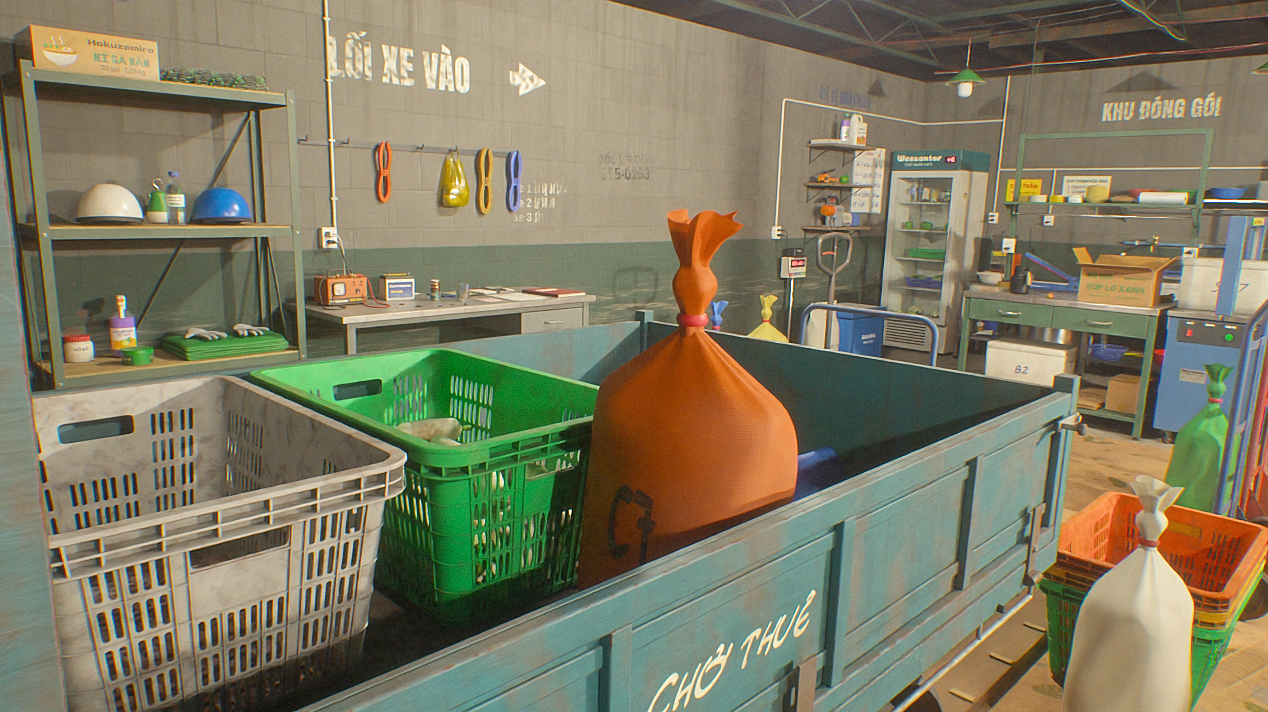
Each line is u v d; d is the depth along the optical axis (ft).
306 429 4.324
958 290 25.566
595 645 2.582
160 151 11.568
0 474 1.374
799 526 3.237
